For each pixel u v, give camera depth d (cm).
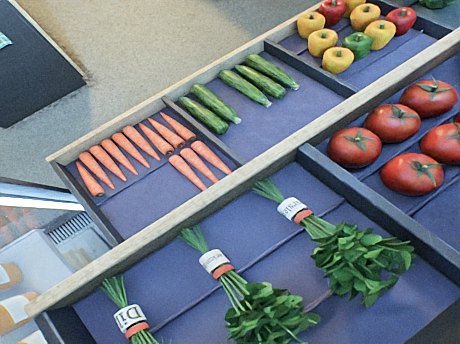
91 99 175.7
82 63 182.3
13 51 129.9
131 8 193.2
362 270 30.3
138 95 176.2
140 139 89.1
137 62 182.2
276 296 31.4
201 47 184.8
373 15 92.5
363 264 29.1
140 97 175.8
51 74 154.9
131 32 188.1
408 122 39.2
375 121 40.5
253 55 95.8
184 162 83.9
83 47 185.4
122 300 35.6
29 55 136.6
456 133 37.8
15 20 118.1
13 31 121.7
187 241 38.5
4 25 117.2
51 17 191.7
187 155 84.0
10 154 166.8
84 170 88.0
